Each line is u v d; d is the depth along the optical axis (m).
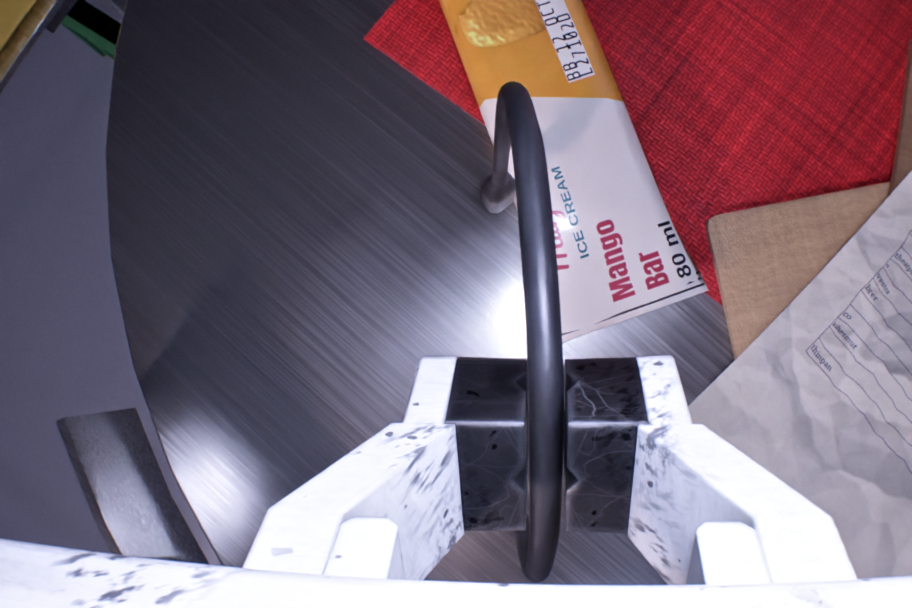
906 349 0.281
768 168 0.296
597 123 0.274
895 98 0.296
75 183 1.140
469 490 0.089
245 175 0.308
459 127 0.305
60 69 1.157
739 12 0.301
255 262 0.305
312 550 0.066
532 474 0.098
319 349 0.301
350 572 0.063
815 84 0.298
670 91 0.300
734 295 0.290
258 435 0.300
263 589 0.053
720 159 0.297
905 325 0.282
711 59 0.300
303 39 0.311
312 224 0.305
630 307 0.280
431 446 0.081
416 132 0.306
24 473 1.111
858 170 0.294
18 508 1.108
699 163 0.298
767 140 0.297
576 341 0.297
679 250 0.277
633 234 0.273
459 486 0.088
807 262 0.289
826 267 0.286
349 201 0.305
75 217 1.136
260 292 0.304
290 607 0.051
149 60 0.314
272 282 0.304
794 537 0.062
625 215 0.273
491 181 0.232
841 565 0.059
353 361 0.300
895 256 0.284
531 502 0.101
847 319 0.283
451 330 0.299
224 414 0.301
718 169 0.297
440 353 0.299
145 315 0.306
